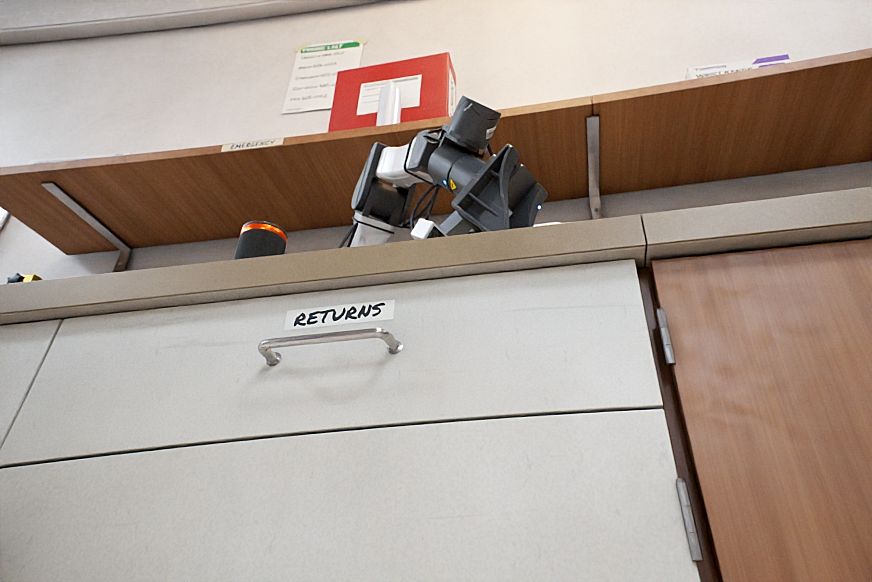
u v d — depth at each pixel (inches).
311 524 21.56
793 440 20.47
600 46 67.88
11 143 74.83
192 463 23.59
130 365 26.53
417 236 29.44
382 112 52.23
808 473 19.90
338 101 58.61
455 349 24.27
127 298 27.54
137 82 78.12
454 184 31.36
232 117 71.79
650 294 25.05
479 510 20.82
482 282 25.80
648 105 47.60
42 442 25.23
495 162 28.81
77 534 22.94
